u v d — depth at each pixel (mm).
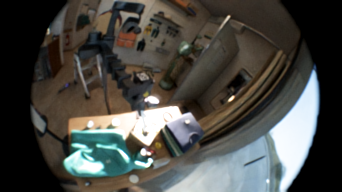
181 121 551
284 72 271
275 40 476
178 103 2144
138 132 448
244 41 1249
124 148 354
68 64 825
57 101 403
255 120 561
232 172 1240
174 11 1374
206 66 1434
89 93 1006
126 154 338
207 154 1001
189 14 1549
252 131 574
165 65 2885
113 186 168
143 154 351
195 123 603
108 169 219
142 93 262
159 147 464
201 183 894
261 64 1060
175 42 2259
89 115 819
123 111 1242
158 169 367
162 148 482
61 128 330
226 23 730
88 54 198
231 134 768
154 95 1903
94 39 208
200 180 939
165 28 1743
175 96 1783
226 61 1609
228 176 1123
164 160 392
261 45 920
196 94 2255
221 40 1013
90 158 191
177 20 1642
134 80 244
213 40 958
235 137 724
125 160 281
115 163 265
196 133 535
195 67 1320
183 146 421
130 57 1993
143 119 369
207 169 1156
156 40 1949
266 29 502
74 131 200
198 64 1290
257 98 591
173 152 446
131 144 402
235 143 713
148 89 285
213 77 1938
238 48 1373
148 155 377
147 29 1492
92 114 864
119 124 442
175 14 1462
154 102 397
